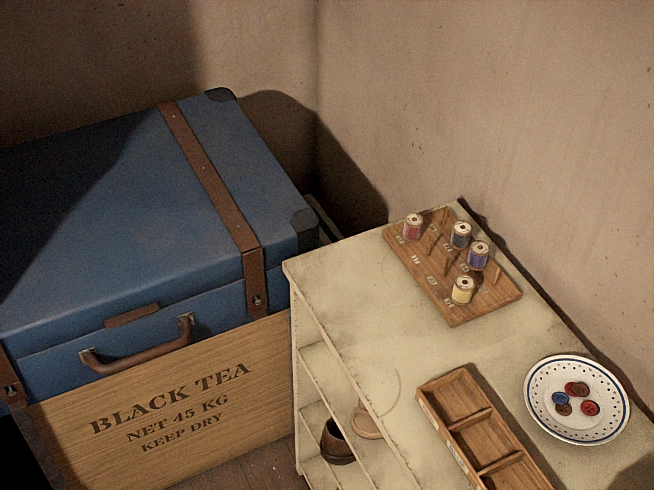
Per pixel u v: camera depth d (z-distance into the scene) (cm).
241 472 160.9
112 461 142.3
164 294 110.7
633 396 102.6
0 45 131.1
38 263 110.4
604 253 98.4
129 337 113.5
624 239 94.1
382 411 96.3
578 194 99.3
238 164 125.7
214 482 159.3
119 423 135.0
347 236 183.3
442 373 100.3
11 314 104.0
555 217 105.5
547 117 100.0
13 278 108.4
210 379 138.8
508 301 107.4
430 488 89.4
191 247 112.9
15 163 125.1
